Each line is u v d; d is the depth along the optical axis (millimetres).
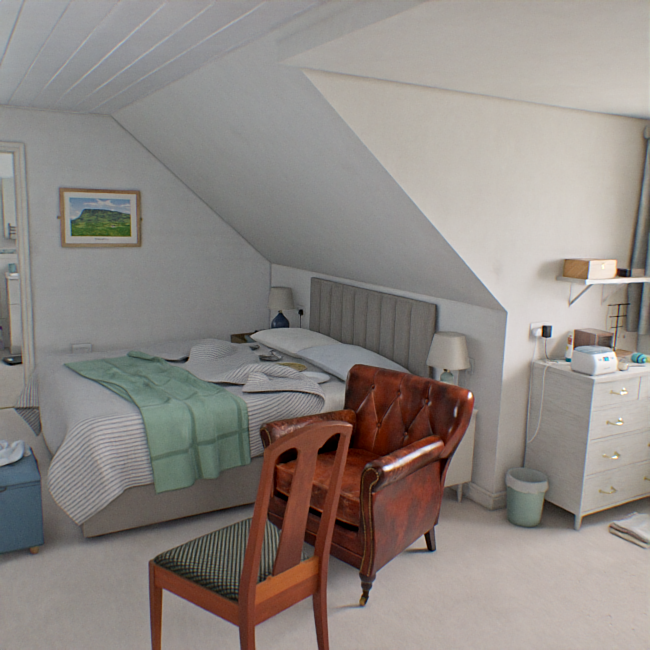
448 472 3633
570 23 1932
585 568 3082
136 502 3233
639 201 3860
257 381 3653
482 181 3233
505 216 3348
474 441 3756
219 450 3362
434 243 3304
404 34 2109
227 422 3359
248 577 1942
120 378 3713
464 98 3093
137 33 2639
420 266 3702
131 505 3223
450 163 3116
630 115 3627
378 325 4422
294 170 3659
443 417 3023
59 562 2993
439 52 2333
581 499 3377
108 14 2387
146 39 2732
